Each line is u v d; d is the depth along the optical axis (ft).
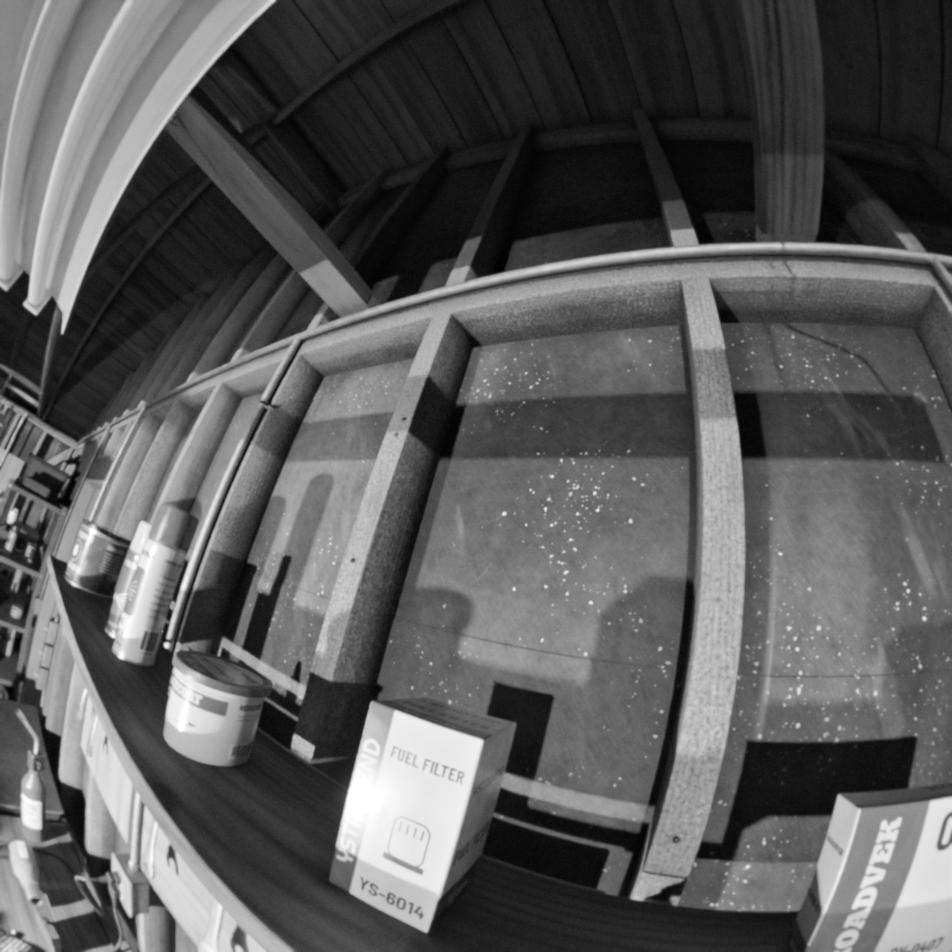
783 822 0.682
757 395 1.380
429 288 2.865
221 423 3.365
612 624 1.281
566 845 0.951
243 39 3.006
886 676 0.723
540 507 1.620
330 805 0.811
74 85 0.352
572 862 0.909
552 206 2.768
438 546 1.753
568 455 1.674
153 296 7.103
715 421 1.142
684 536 1.305
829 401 1.204
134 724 0.752
